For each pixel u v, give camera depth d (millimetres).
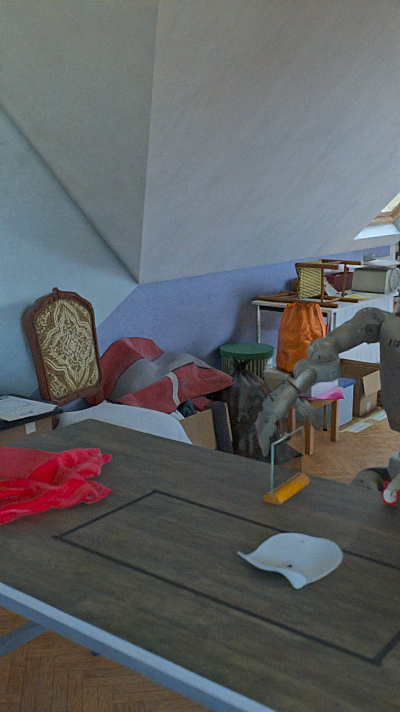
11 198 3408
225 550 1572
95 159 3321
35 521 1704
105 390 3952
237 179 3779
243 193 3948
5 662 2500
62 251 3673
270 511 1754
